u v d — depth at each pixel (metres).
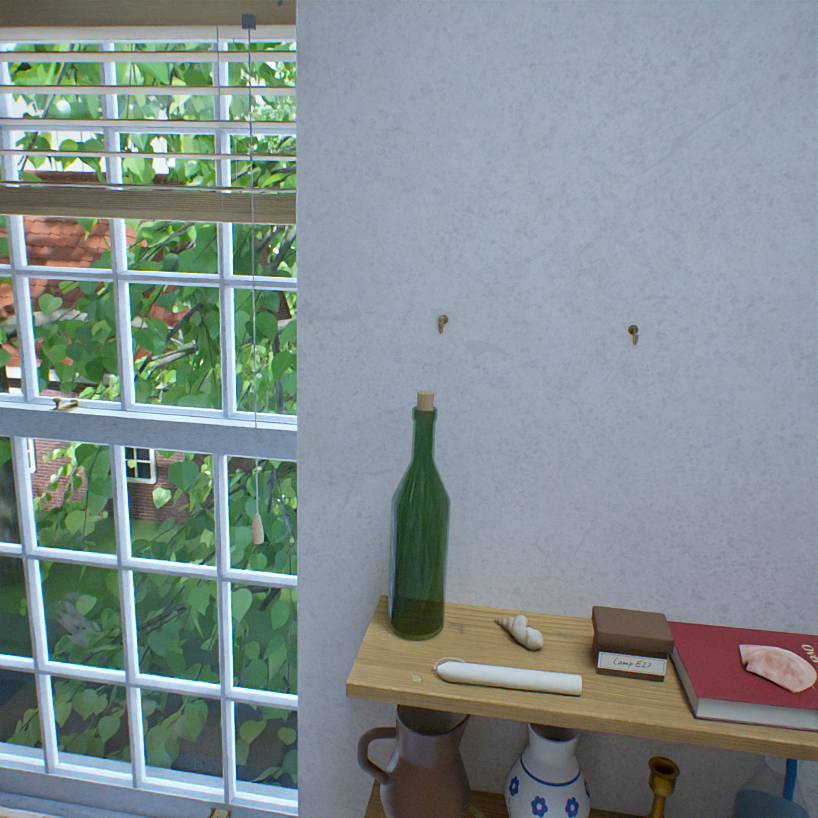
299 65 0.814
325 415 0.909
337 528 0.944
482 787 1.003
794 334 0.795
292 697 1.515
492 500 0.899
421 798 0.855
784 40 0.730
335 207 0.845
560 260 0.817
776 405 0.816
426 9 0.778
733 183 0.769
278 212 0.961
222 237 1.336
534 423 0.867
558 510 0.888
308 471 0.932
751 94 0.746
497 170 0.805
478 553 0.920
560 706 0.738
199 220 0.982
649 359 0.827
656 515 0.869
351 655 0.987
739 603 0.878
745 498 0.847
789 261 0.778
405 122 0.809
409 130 0.811
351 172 0.832
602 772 0.966
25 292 1.446
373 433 0.904
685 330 0.813
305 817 1.067
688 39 0.744
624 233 0.799
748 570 0.867
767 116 0.749
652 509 0.868
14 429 1.446
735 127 0.756
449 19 0.777
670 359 0.823
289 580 1.437
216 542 1.434
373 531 0.937
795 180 0.758
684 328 0.812
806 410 0.812
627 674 0.789
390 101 0.807
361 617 0.970
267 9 0.897
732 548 0.864
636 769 0.956
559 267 0.819
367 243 0.849
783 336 0.797
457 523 0.915
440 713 0.923
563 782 0.849
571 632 0.880
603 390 0.844
